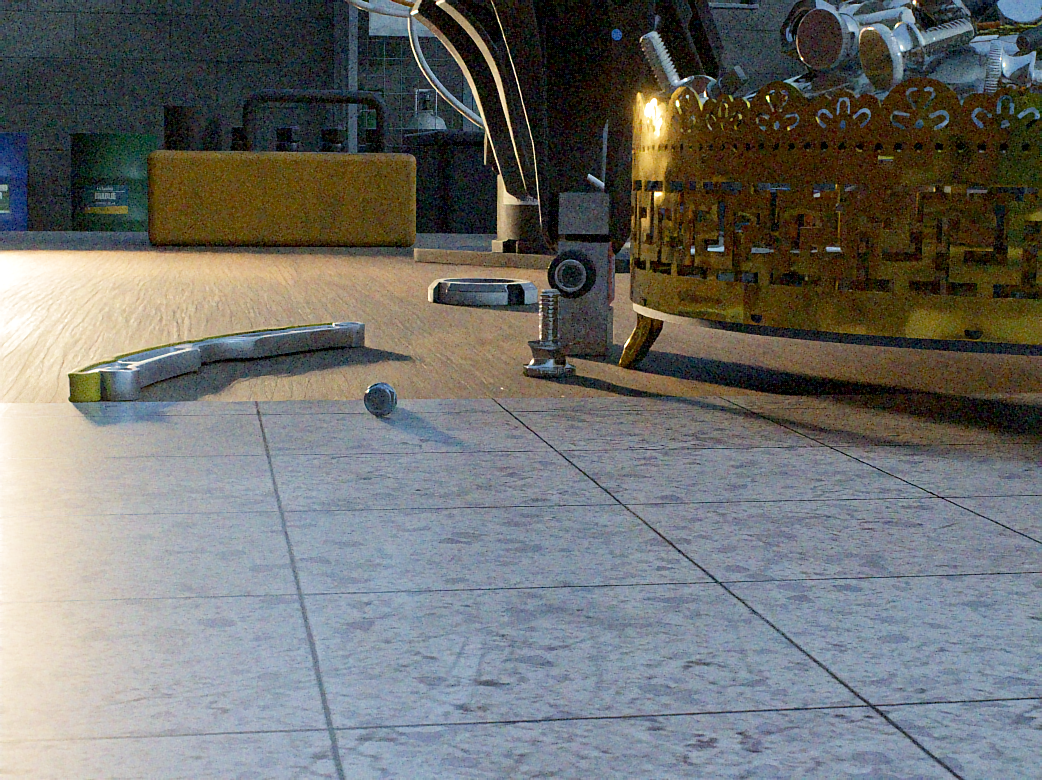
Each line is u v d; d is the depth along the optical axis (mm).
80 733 229
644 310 570
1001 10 601
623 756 224
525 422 515
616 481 420
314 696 247
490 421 516
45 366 646
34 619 286
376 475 424
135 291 1026
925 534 363
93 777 213
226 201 1583
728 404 561
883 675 261
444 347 732
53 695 246
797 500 399
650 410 545
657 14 709
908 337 471
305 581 315
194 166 1574
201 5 8414
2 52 8281
